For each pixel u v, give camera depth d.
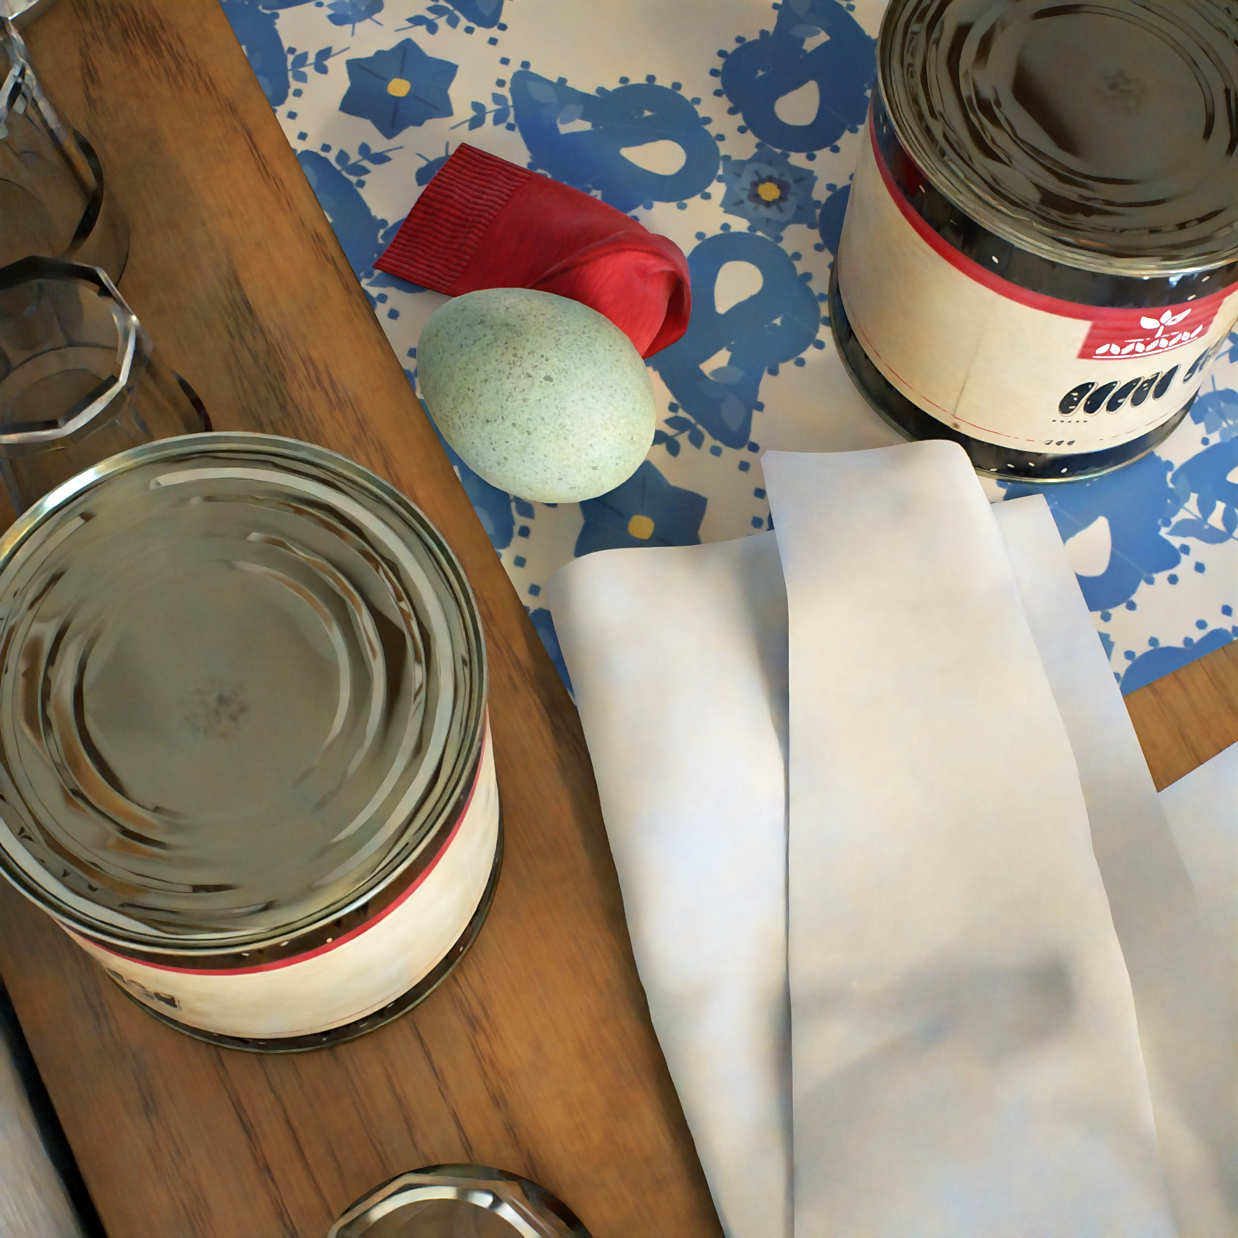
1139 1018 0.521
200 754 0.425
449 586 0.440
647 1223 0.497
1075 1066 0.491
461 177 0.624
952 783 0.530
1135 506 0.586
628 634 0.531
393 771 0.424
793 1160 0.491
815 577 0.537
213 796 0.421
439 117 0.638
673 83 0.646
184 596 0.440
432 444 0.588
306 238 0.617
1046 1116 0.485
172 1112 0.504
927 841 0.529
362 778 0.423
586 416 0.532
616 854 0.521
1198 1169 0.504
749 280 0.615
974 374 0.542
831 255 0.620
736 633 0.546
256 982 0.435
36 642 0.433
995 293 0.506
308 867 0.414
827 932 0.523
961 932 0.521
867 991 0.512
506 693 0.556
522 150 0.633
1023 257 0.486
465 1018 0.518
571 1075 0.512
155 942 0.405
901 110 0.498
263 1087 0.508
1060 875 0.519
